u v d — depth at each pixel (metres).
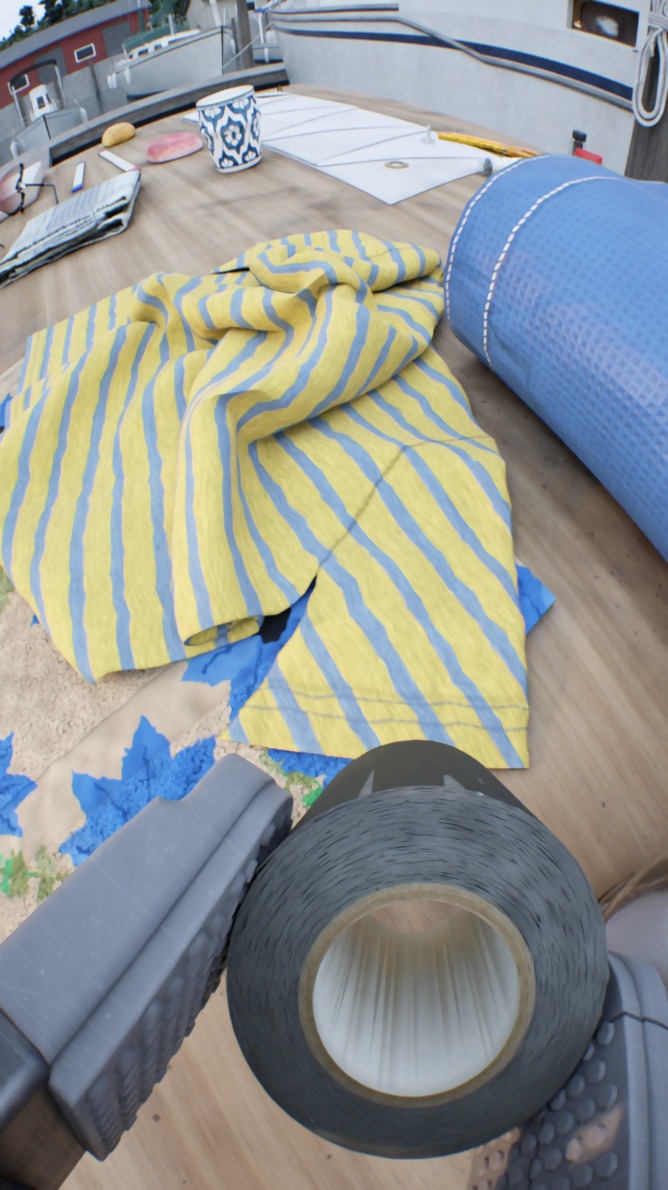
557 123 1.824
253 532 0.178
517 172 0.157
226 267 0.308
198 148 0.543
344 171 0.417
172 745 0.150
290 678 0.156
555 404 0.169
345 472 0.187
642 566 0.172
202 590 0.152
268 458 0.202
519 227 0.152
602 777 0.136
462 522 0.179
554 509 0.188
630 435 0.138
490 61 1.896
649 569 0.171
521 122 2.024
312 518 0.185
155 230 0.381
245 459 0.194
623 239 0.128
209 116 0.394
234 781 0.056
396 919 0.124
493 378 0.231
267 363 0.217
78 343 0.277
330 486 0.186
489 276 0.169
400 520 0.181
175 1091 0.100
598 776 0.136
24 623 0.177
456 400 0.217
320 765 0.144
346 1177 0.086
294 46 3.681
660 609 0.162
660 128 0.997
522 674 0.151
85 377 0.218
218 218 0.375
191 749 0.149
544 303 0.151
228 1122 0.096
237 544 0.166
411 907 0.125
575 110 1.675
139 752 0.149
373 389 0.226
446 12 1.896
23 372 0.271
